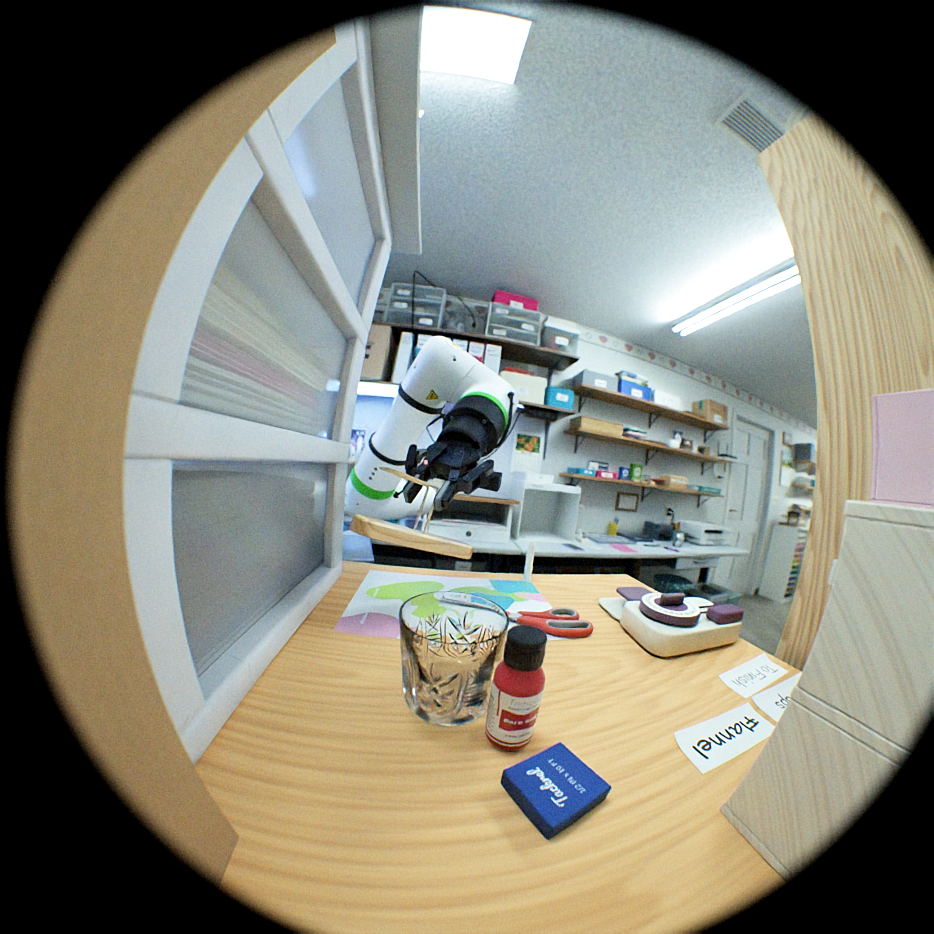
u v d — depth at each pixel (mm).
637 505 2261
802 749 71
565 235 1168
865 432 200
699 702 208
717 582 2655
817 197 177
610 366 2156
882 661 53
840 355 223
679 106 385
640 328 1947
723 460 2184
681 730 170
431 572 529
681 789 120
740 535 2685
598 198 892
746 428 2610
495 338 1681
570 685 249
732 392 2464
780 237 726
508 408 530
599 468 2140
